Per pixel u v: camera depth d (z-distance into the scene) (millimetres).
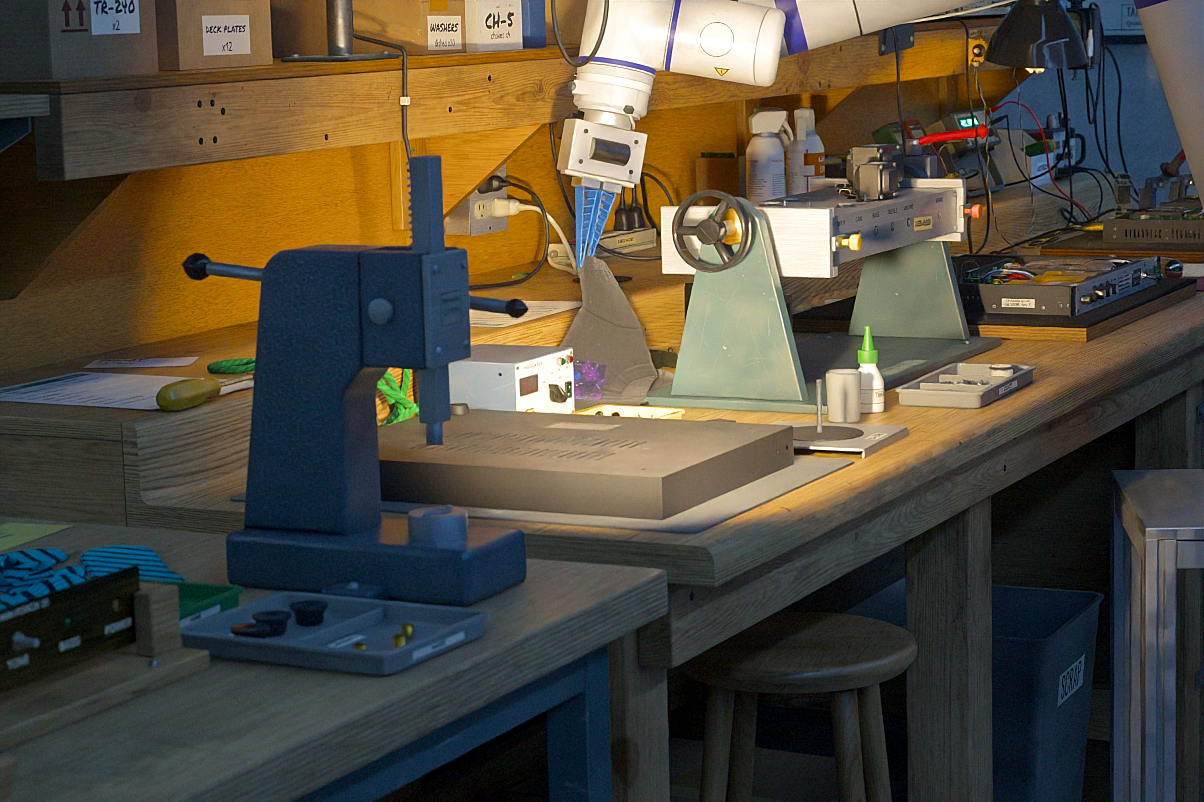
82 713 1978
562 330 3650
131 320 3440
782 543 2674
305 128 3202
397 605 2238
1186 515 3546
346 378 2349
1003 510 4674
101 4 2935
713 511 2685
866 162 3711
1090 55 5897
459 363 3223
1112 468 4575
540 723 4452
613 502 2666
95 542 2630
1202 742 4744
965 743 3510
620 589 2362
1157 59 3395
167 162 2961
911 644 3308
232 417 2965
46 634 2008
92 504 2852
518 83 3662
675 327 3968
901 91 5851
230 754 1878
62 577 2333
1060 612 4462
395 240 4005
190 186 3540
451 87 3502
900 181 3748
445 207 4035
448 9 3581
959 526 3470
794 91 4514
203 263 2505
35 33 2862
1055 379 3524
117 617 2085
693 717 4903
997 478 3433
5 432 2890
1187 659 4475
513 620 2255
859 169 3600
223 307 3619
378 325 2324
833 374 3202
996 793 4219
